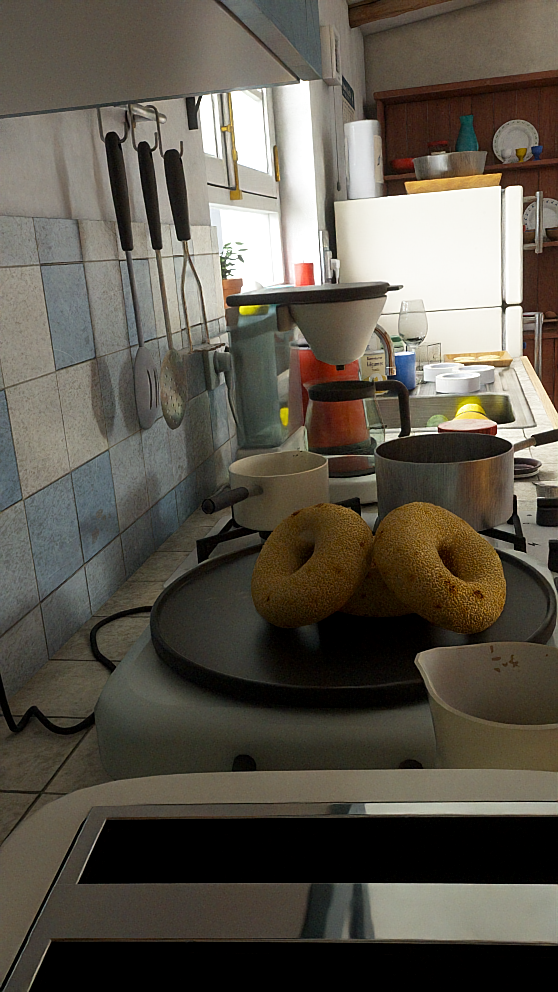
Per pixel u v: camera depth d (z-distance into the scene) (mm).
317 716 576
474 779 319
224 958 254
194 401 1380
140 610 987
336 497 1316
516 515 1159
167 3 502
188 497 1340
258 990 256
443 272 2773
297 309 1284
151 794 325
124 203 965
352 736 564
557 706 458
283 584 659
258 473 1187
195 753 584
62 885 280
